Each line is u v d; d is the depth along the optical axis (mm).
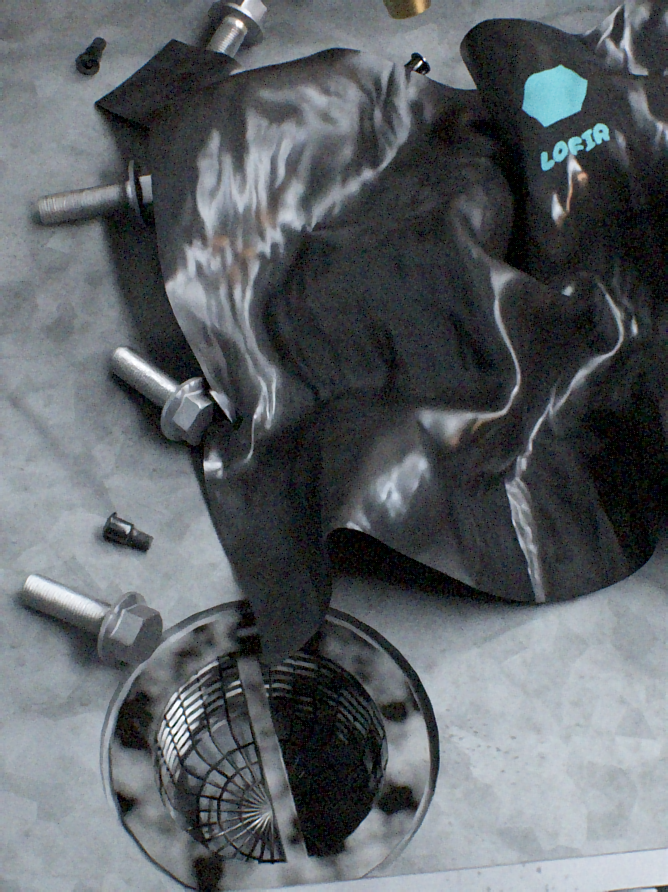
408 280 697
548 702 668
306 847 697
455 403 677
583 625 684
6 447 721
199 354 713
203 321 727
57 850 636
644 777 653
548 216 712
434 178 734
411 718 668
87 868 633
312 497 676
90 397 734
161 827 645
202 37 836
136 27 839
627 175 711
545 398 728
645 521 681
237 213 738
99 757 654
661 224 723
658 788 651
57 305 757
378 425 653
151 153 745
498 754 657
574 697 669
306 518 678
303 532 678
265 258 742
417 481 640
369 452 642
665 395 681
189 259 730
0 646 676
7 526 703
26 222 779
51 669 672
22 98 815
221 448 712
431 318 692
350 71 772
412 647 679
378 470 636
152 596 688
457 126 774
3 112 811
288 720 732
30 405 731
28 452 720
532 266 720
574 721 664
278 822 647
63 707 664
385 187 752
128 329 751
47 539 700
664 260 732
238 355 728
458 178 721
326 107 760
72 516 705
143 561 696
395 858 643
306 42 835
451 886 557
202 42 834
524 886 557
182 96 761
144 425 727
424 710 672
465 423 658
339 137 757
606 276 743
